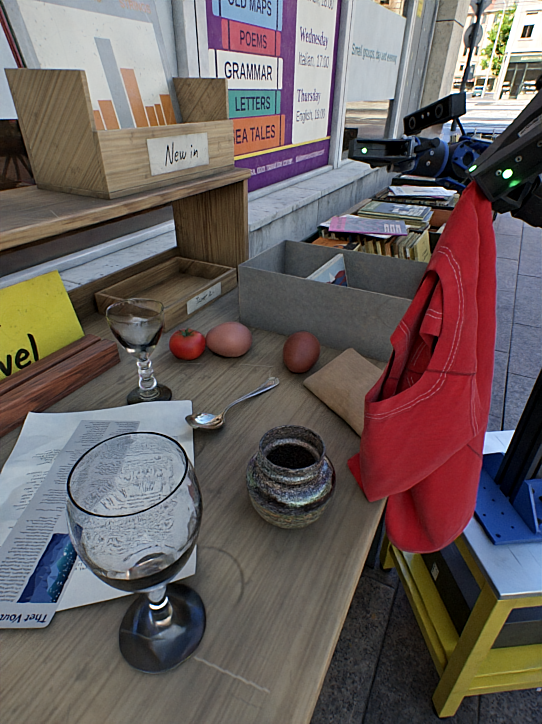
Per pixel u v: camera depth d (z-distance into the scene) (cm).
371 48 354.9
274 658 34.2
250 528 44.1
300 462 48.5
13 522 44.4
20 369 62.2
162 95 82.1
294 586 39.0
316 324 74.3
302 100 271.9
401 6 413.9
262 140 241.8
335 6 279.5
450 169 71.8
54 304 66.0
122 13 73.3
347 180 303.7
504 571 71.8
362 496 47.7
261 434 56.1
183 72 172.3
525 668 89.3
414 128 72.9
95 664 33.8
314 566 40.7
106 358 67.6
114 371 68.3
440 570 99.9
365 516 45.5
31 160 65.5
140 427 56.9
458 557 98.3
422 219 183.4
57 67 64.1
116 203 60.5
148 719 31.0
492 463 86.9
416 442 40.3
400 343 37.5
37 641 35.2
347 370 61.1
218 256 100.1
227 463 51.7
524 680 88.8
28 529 43.6
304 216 256.3
